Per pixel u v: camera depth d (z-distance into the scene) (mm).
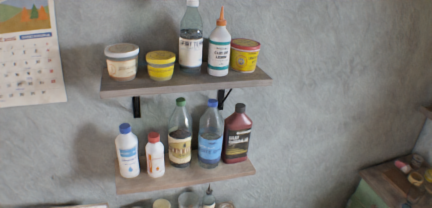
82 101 885
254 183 1320
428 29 1213
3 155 877
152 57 767
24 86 795
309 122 1236
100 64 848
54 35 758
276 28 968
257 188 1345
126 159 902
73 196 1053
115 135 981
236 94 1050
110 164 1033
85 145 963
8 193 954
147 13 819
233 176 1006
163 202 1133
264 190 1370
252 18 925
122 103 933
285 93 1116
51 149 928
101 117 933
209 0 855
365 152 1505
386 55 1197
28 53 754
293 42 1016
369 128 1409
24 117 843
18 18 698
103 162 1019
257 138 1185
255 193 1360
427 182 1421
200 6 856
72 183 1022
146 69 860
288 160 1314
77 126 920
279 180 1367
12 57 742
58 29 757
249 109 1100
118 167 985
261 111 1123
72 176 1007
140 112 965
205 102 1027
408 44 1212
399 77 1300
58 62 799
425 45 1259
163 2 817
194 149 1114
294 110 1174
